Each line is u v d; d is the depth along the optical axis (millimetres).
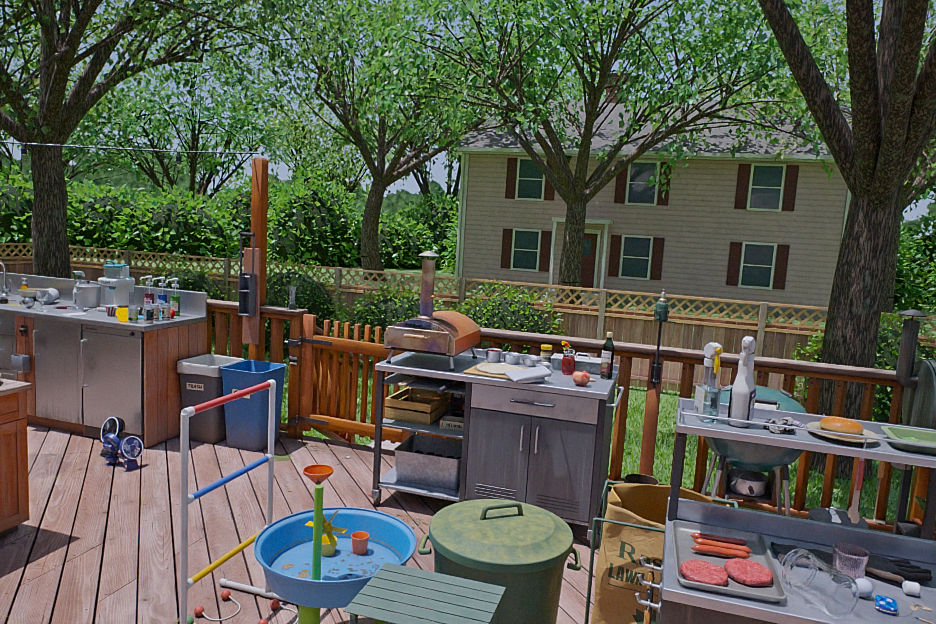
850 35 5768
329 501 4085
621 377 4406
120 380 4786
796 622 1507
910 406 3634
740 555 1743
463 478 3864
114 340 4765
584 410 3609
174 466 4498
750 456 3437
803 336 9549
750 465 3486
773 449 3380
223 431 5054
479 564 2113
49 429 5134
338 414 5865
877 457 1653
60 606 2852
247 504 3972
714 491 3562
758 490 3603
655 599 2137
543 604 2199
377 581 2034
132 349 4724
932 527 3398
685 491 2382
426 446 4380
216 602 3016
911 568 1736
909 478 3764
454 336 3850
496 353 4195
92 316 4925
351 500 4118
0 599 2877
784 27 6603
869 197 6627
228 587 3074
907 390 3708
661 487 2379
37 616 2773
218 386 4918
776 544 1832
